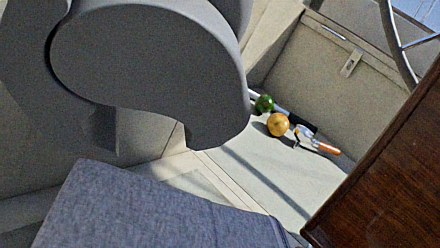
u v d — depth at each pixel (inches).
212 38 2.49
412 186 12.02
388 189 12.72
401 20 47.74
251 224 11.63
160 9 2.09
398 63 22.78
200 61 2.78
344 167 38.36
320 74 44.55
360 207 13.62
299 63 46.38
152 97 3.26
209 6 2.56
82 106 3.18
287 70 47.78
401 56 22.47
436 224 11.42
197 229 9.88
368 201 13.35
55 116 3.28
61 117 3.32
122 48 2.42
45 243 6.63
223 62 2.85
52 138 3.85
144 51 2.51
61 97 2.93
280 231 11.96
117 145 5.79
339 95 43.18
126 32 2.25
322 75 44.38
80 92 2.92
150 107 3.46
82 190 8.85
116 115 5.60
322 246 14.31
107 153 5.28
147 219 9.20
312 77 45.40
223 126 4.38
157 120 17.86
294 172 29.62
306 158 34.33
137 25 2.20
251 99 42.92
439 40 46.60
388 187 12.71
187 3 2.26
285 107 48.56
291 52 46.93
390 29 22.65
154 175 19.27
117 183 9.94
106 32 2.20
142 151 18.82
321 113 45.26
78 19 2.01
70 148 4.45
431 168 11.43
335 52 42.65
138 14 2.09
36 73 2.48
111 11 2.01
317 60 44.53
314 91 45.50
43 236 6.77
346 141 43.35
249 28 18.59
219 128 4.44
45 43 2.22
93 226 7.89
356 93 41.58
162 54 2.59
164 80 2.98
